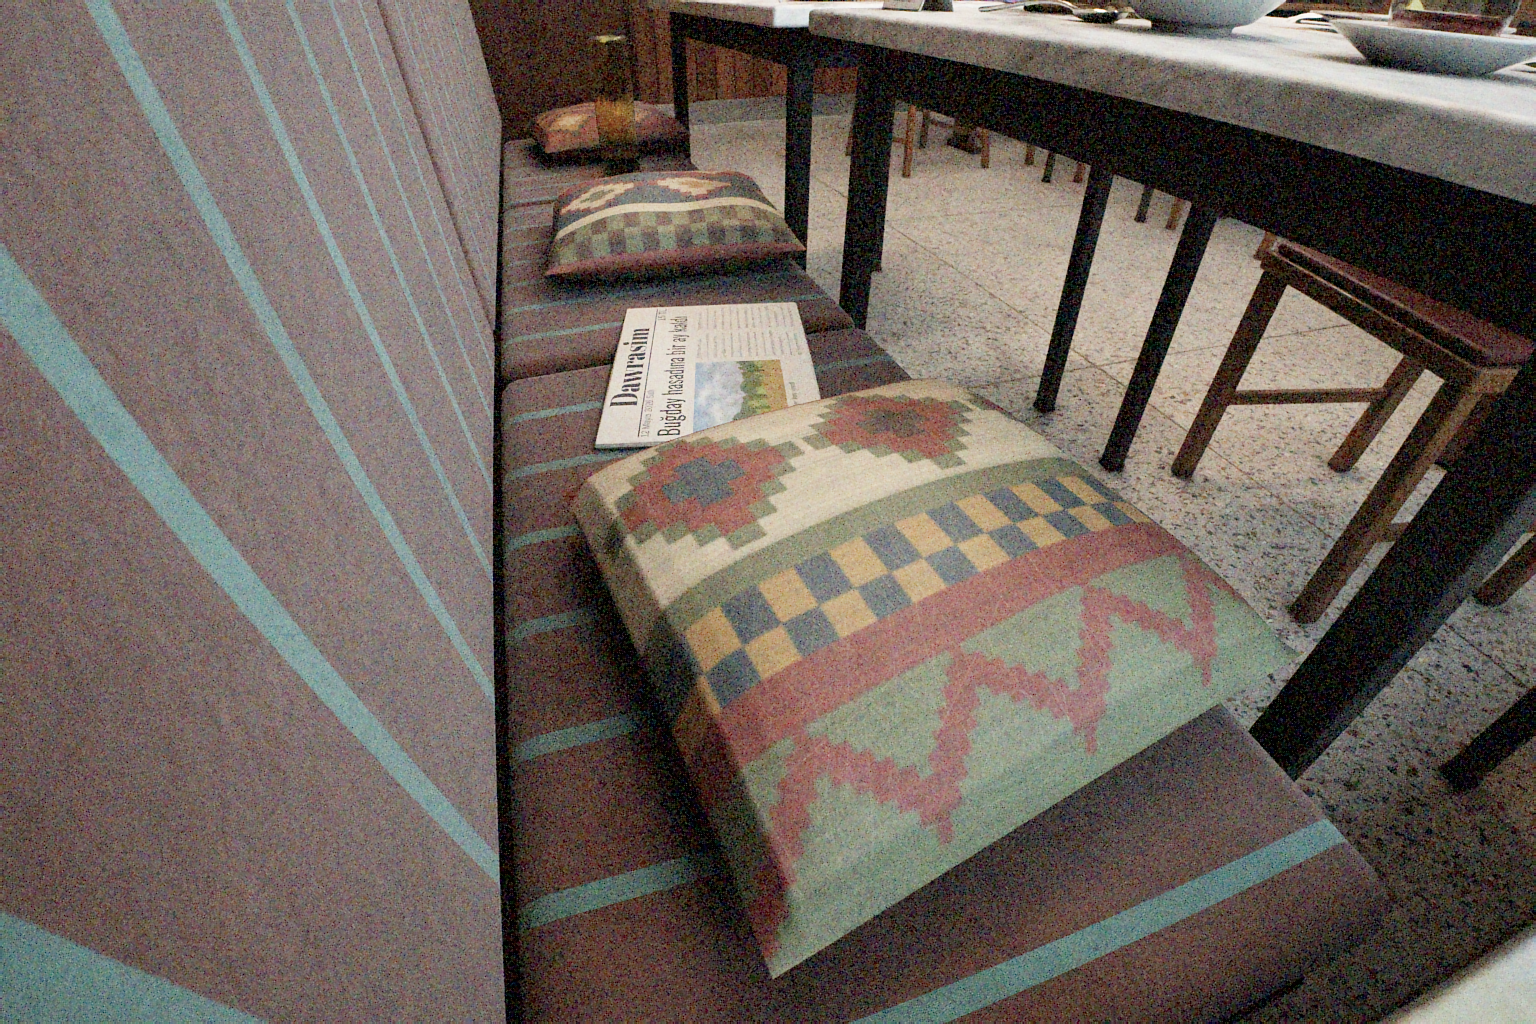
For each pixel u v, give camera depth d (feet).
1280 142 1.067
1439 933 2.092
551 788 1.096
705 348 2.258
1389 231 0.939
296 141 0.799
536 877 0.990
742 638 0.998
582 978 0.878
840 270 6.927
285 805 0.458
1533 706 2.199
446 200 1.886
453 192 1.957
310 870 0.463
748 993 0.862
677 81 5.297
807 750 0.877
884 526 1.122
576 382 2.152
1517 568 3.074
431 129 1.829
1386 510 2.722
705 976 0.879
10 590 0.292
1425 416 2.513
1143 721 0.971
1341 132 0.836
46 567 0.315
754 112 13.734
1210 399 3.797
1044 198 9.052
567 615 1.392
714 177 3.083
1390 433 4.490
